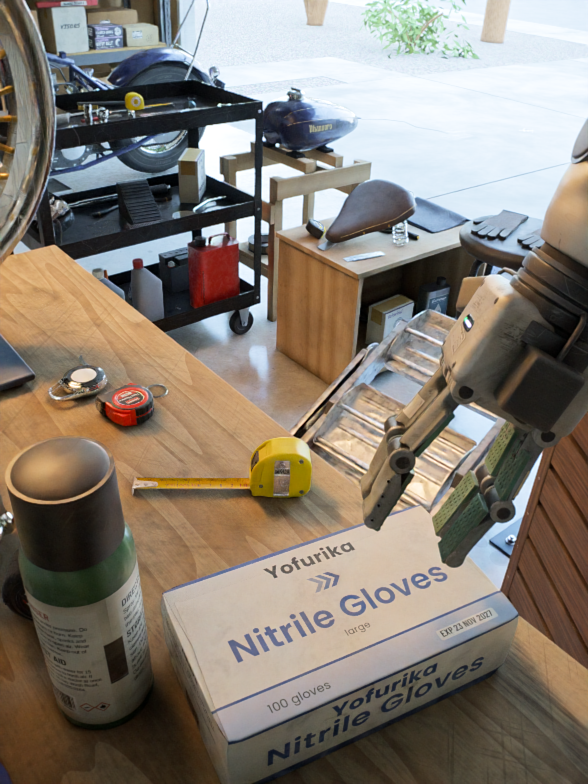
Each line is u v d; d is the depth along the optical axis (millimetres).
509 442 440
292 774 437
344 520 626
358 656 435
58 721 460
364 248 2238
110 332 886
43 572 377
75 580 378
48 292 972
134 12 4913
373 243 2275
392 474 421
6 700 470
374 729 457
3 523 581
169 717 466
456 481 1702
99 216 2341
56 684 439
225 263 2451
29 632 517
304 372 2460
